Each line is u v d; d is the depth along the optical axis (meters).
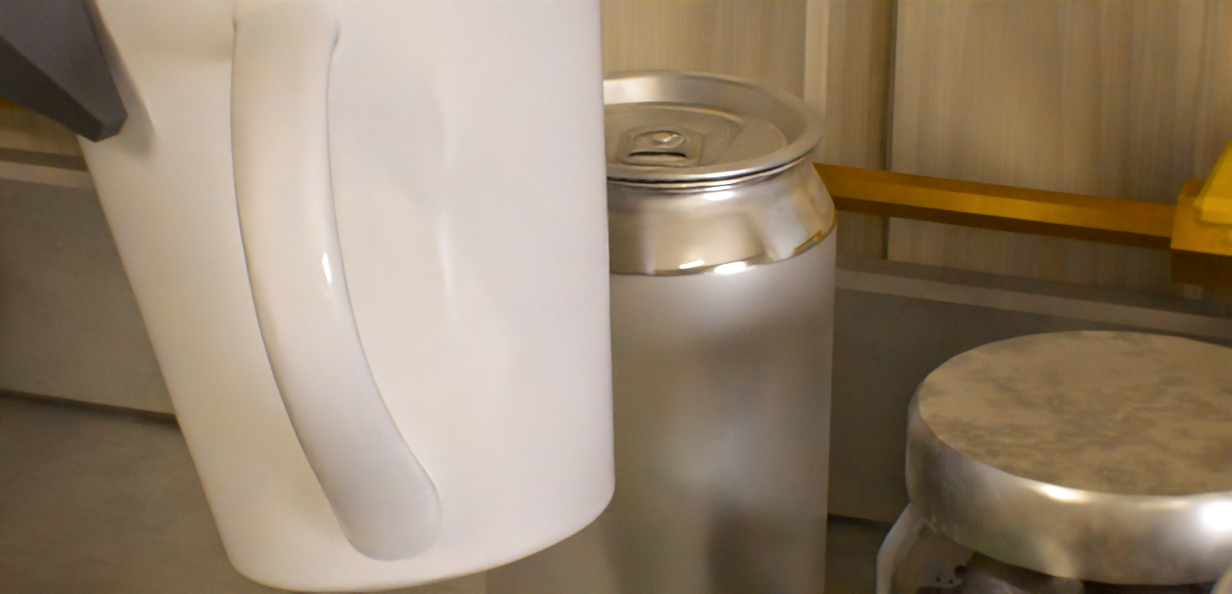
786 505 0.656
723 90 0.674
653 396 0.637
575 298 0.519
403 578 0.515
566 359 0.519
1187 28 0.727
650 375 0.635
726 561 0.652
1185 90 0.732
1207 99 0.735
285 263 0.453
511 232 0.505
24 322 0.829
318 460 0.480
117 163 0.508
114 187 0.512
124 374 0.825
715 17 0.761
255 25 0.476
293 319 0.455
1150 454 0.560
